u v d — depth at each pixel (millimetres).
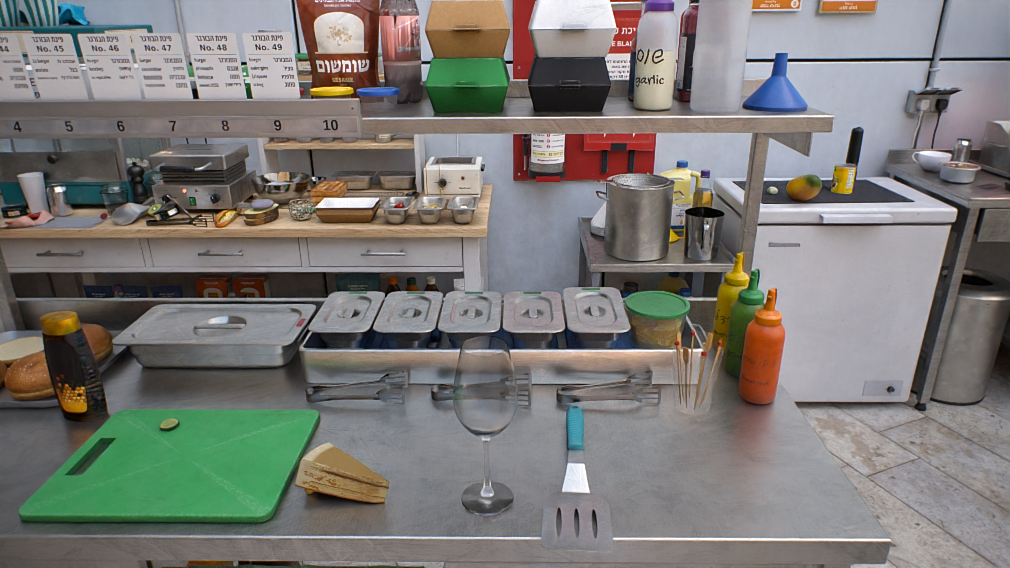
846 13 2778
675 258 2613
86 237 2421
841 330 2617
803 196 2475
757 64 2857
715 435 1044
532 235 3154
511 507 896
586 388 1157
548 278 3234
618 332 1163
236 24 2828
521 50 2833
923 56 2836
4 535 856
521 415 1099
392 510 893
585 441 1032
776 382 1112
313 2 1101
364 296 1311
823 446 1016
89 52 951
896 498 2260
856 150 2761
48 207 2599
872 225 2466
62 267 2508
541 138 2793
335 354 1171
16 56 954
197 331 1282
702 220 2523
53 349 1043
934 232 2465
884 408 2767
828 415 2722
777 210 2442
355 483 899
